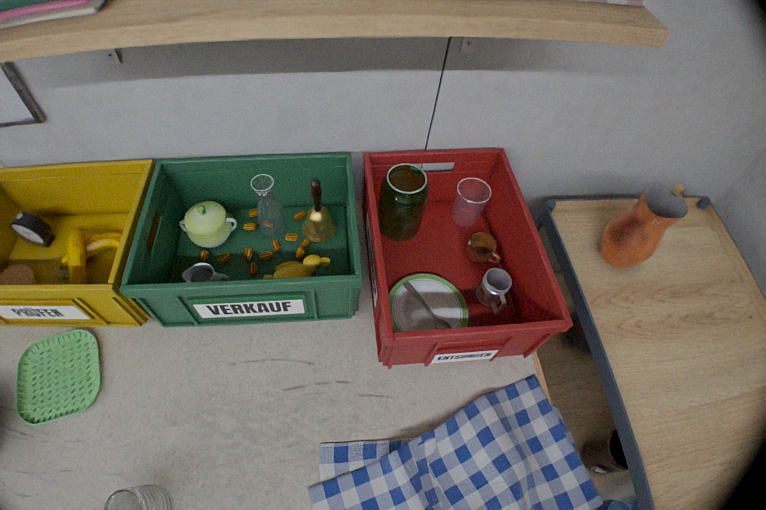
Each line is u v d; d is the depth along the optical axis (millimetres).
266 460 643
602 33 385
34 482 593
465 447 650
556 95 788
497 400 691
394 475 610
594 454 900
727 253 900
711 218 959
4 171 785
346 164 809
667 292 836
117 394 694
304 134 837
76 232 801
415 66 722
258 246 873
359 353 753
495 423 653
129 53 659
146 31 359
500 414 669
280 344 760
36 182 820
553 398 1050
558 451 645
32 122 734
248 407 692
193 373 723
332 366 738
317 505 601
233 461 639
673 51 704
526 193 1042
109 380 708
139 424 666
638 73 747
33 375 702
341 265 849
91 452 633
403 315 778
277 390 711
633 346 764
